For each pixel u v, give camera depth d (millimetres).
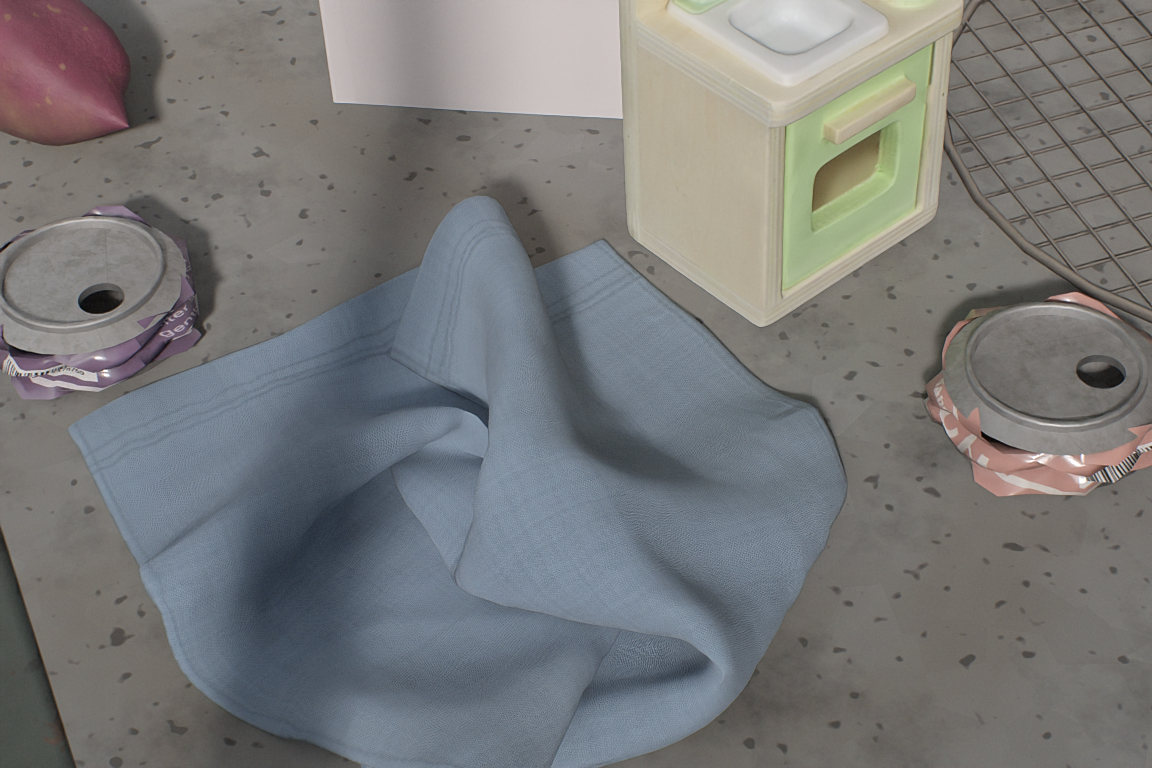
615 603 626
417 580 673
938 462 709
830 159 731
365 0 818
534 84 833
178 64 874
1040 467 693
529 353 670
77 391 746
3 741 380
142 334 735
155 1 904
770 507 671
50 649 669
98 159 834
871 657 655
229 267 788
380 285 758
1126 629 659
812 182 730
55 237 766
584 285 770
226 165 828
